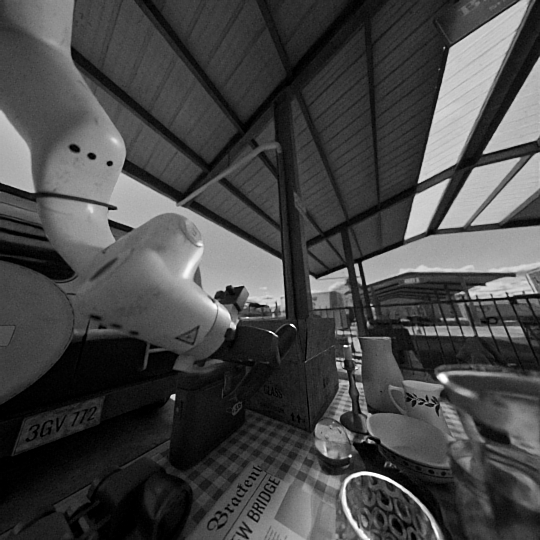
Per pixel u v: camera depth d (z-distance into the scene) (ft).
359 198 18.767
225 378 1.241
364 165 14.933
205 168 11.862
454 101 11.631
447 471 0.767
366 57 8.470
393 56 9.019
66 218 0.609
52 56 0.521
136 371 4.276
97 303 0.380
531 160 15.765
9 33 0.466
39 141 0.499
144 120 8.939
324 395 1.576
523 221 23.977
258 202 16.426
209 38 7.382
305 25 7.554
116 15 6.529
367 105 10.823
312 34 7.831
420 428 1.088
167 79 8.205
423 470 0.790
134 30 6.849
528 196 19.849
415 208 22.913
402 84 10.187
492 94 11.135
